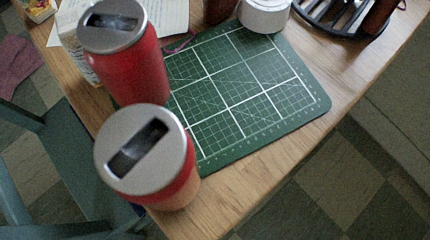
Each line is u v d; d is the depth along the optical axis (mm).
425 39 660
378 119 1005
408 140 943
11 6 1376
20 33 1288
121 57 197
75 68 329
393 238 936
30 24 360
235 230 949
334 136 1101
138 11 200
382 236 940
